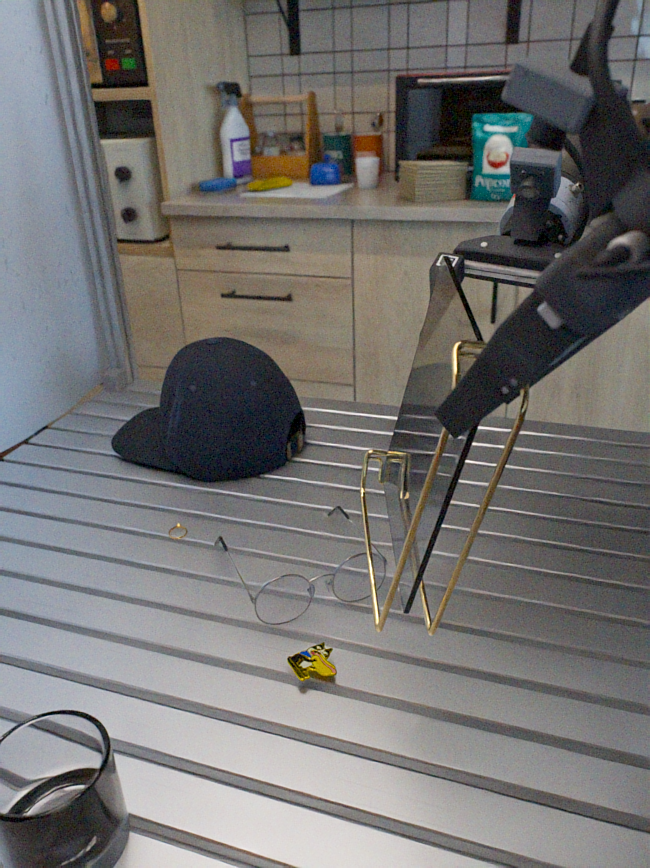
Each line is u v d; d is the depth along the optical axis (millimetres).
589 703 525
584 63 274
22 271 915
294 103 2199
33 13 897
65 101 935
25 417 951
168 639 602
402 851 431
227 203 1763
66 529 757
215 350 848
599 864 420
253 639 599
